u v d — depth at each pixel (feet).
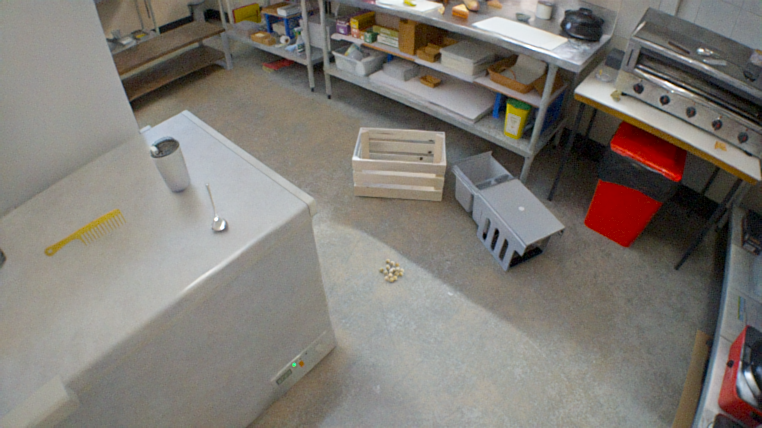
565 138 8.653
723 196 6.531
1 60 2.646
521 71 7.382
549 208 7.279
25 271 2.560
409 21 7.879
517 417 4.466
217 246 2.851
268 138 8.951
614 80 5.959
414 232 6.839
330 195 7.520
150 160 3.659
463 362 5.078
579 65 5.329
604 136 7.936
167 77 10.591
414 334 5.410
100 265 2.664
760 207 5.999
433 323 5.539
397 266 6.170
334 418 4.505
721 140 4.748
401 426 4.439
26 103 3.034
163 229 2.967
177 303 2.510
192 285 2.586
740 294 4.634
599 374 4.813
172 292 2.528
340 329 5.461
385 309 5.715
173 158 3.043
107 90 3.727
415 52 8.012
